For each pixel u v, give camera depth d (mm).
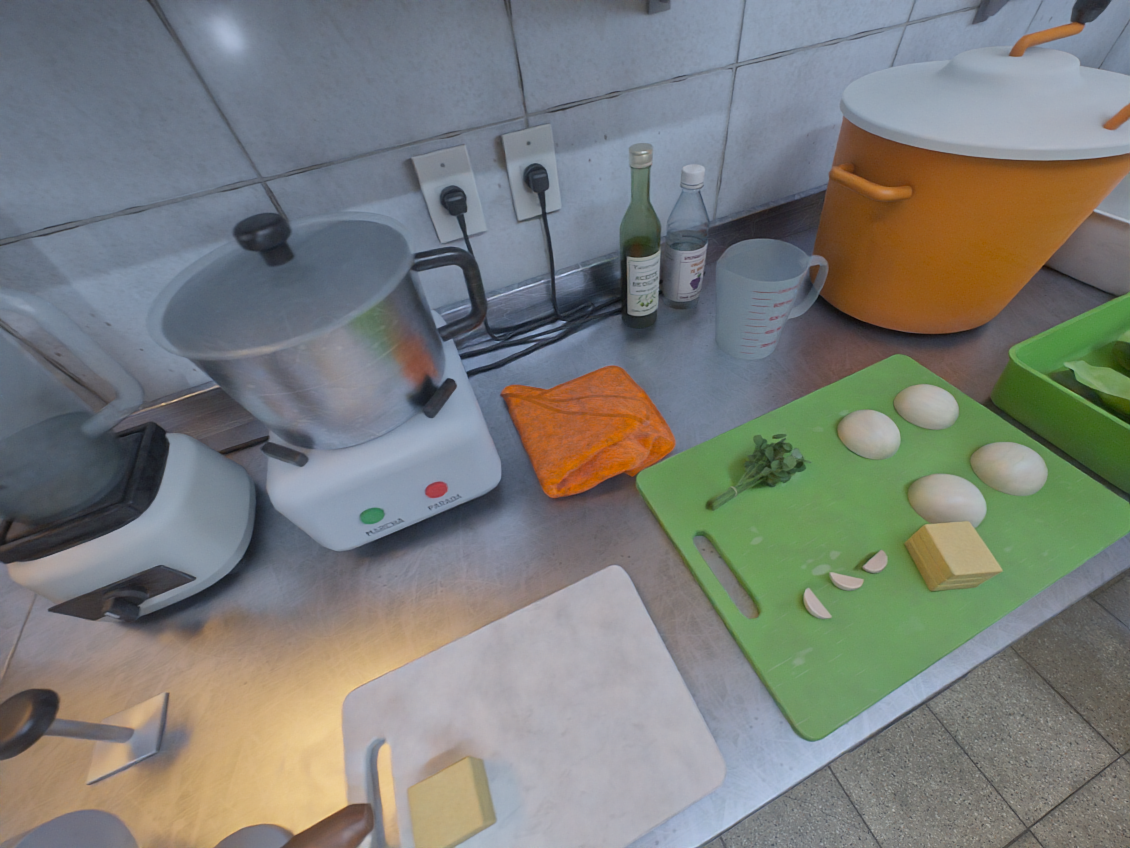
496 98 562
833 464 539
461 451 465
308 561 535
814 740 372
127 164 467
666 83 634
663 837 351
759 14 621
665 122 670
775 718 394
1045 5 810
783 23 643
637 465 548
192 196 507
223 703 442
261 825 369
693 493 531
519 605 478
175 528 462
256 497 603
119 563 442
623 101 626
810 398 609
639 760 372
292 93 482
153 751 416
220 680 457
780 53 672
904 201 557
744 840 978
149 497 454
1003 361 641
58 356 556
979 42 806
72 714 448
